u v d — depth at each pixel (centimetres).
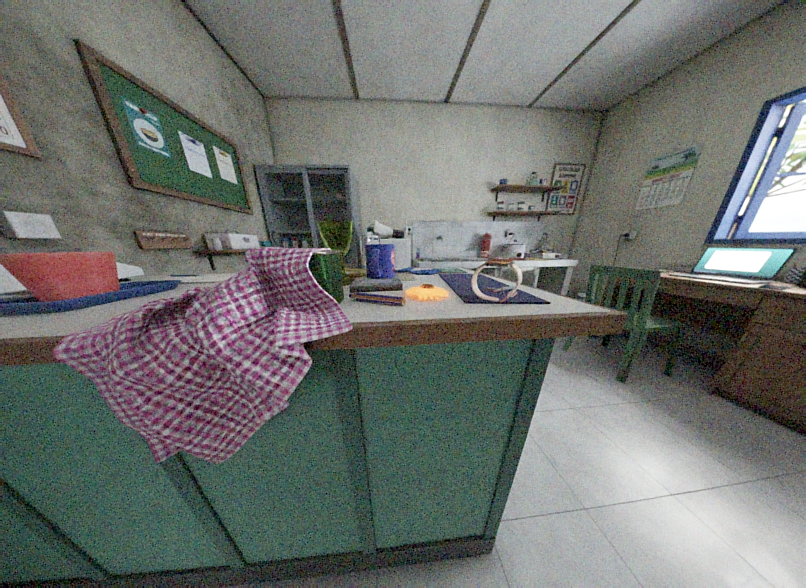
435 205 221.2
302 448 36.6
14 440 31.2
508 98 184.9
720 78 127.2
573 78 161.1
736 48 119.4
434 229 228.8
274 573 49.9
